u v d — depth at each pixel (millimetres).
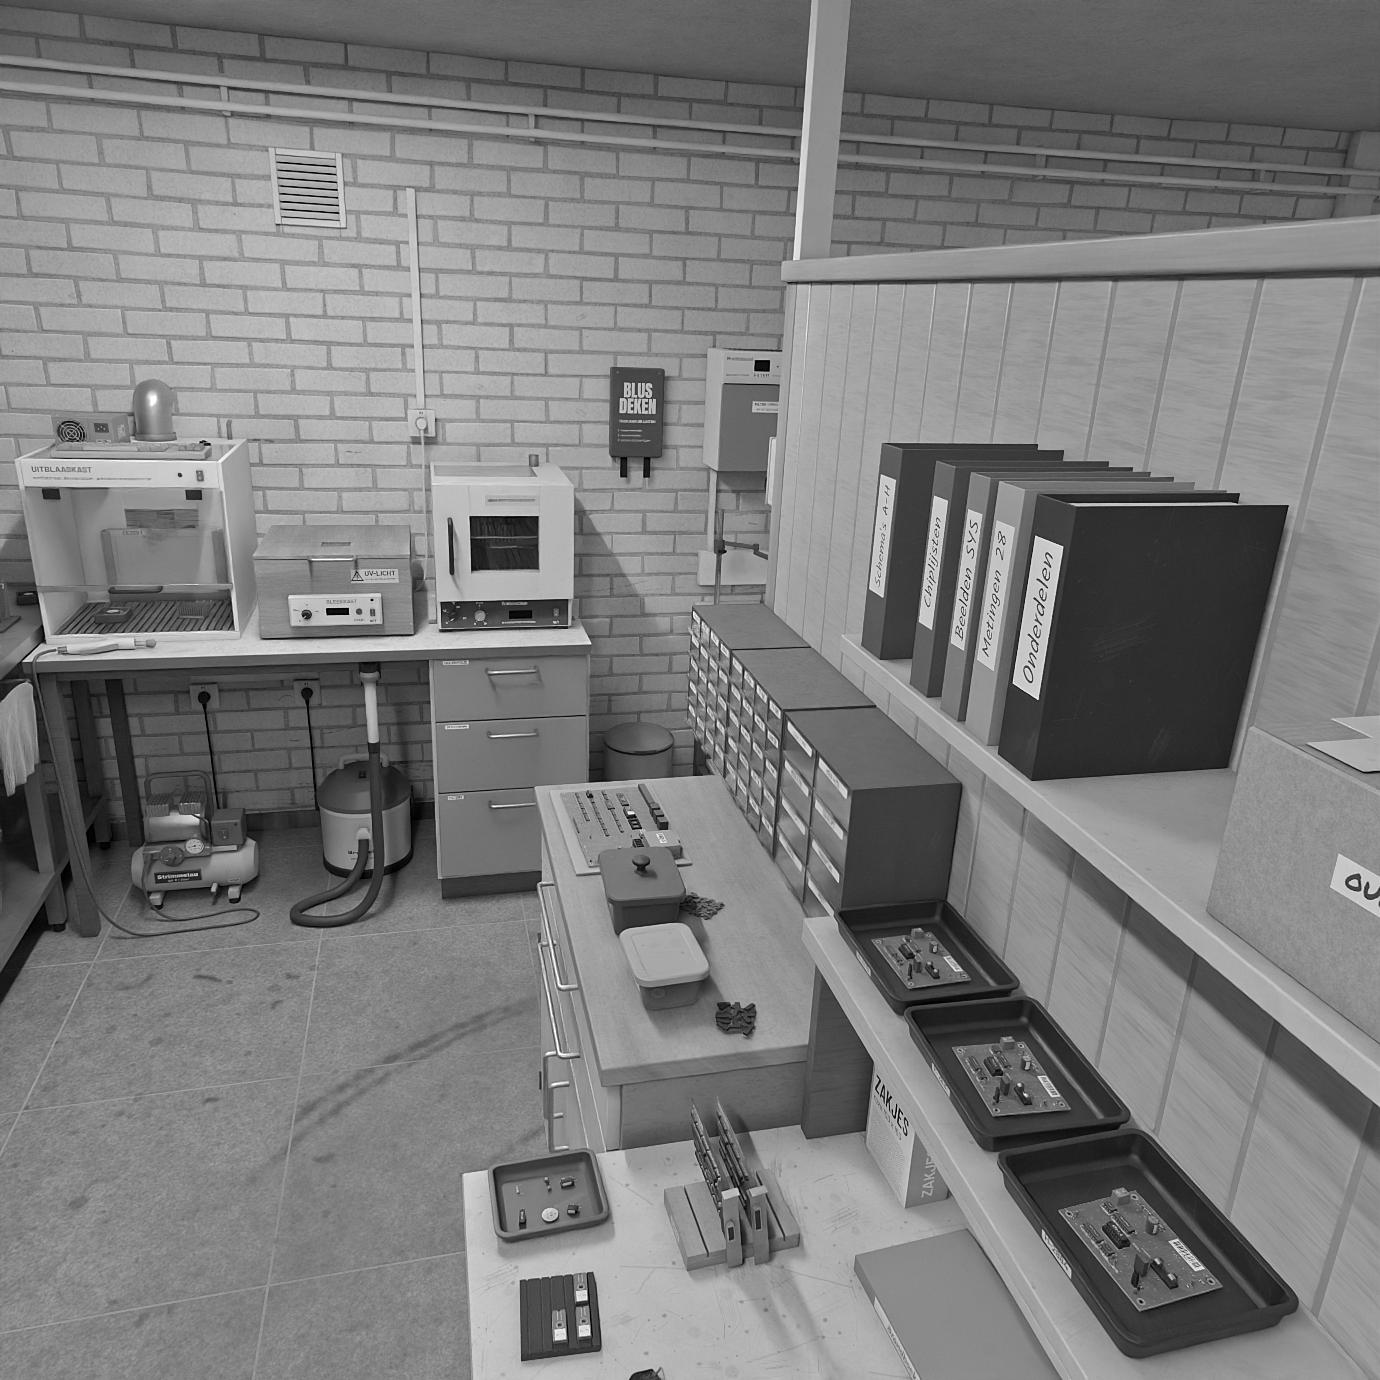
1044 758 875
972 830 1379
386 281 3319
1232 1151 952
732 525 3843
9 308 3122
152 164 3084
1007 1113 1049
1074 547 815
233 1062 2683
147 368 3251
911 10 2483
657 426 3616
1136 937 1065
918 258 1431
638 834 2000
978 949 1291
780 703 1634
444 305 3380
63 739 2956
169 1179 2334
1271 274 869
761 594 3962
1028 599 872
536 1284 1228
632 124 3333
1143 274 1001
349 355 3366
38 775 3017
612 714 3987
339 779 3483
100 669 2885
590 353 3533
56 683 2906
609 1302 1222
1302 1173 876
